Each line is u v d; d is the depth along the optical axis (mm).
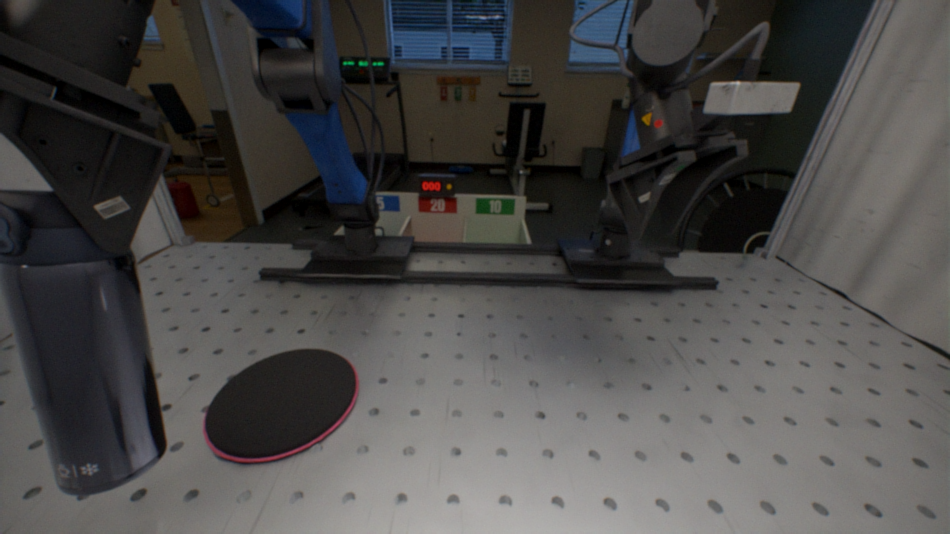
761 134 4188
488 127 4808
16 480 362
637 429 428
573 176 4868
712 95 320
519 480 371
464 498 354
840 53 3346
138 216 237
